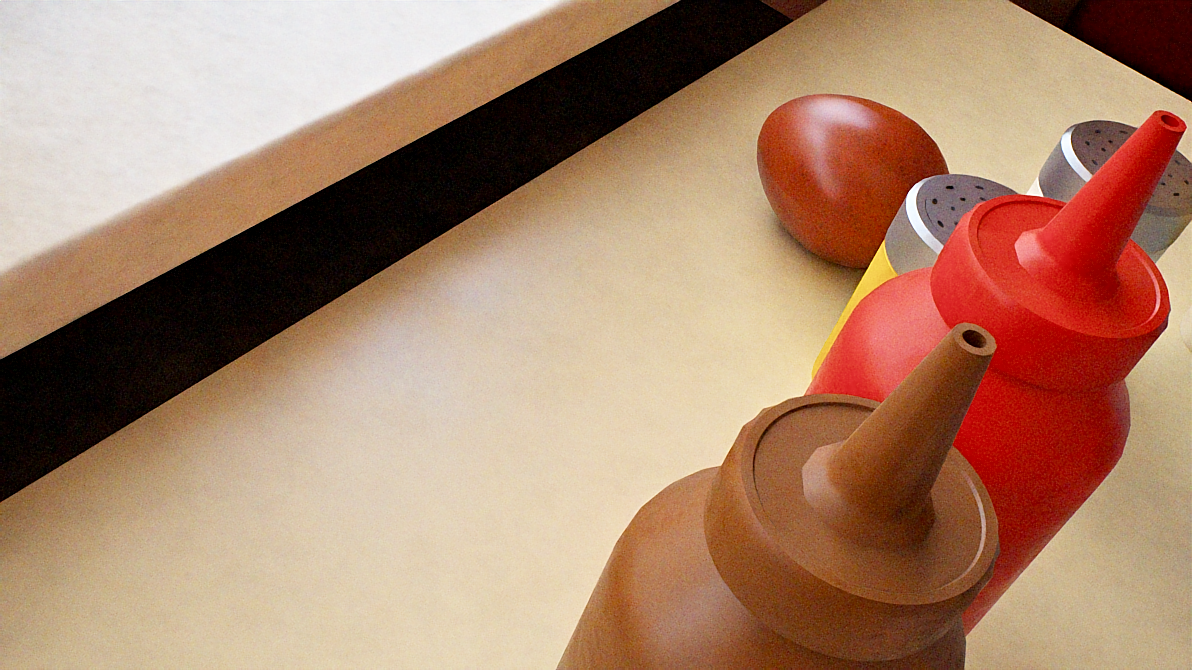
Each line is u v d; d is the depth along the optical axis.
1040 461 0.270
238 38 0.408
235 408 0.385
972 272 0.262
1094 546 0.429
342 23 0.426
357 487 0.376
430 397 0.406
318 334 0.413
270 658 0.334
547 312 0.444
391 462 0.385
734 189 0.515
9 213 0.336
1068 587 0.414
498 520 0.380
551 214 0.479
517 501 0.386
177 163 0.363
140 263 0.359
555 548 0.378
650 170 0.511
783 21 0.684
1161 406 0.486
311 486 0.373
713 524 0.215
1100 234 0.255
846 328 0.295
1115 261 0.261
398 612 0.352
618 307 0.454
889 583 0.201
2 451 0.399
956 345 0.185
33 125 0.360
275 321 0.460
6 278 0.323
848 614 0.199
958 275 0.265
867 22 0.631
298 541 0.360
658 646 0.219
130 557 0.344
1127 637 0.406
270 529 0.360
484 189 0.536
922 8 0.654
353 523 0.368
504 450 0.398
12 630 0.323
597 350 0.437
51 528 0.345
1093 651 0.399
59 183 0.347
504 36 0.445
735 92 0.562
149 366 0.434
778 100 0.566
